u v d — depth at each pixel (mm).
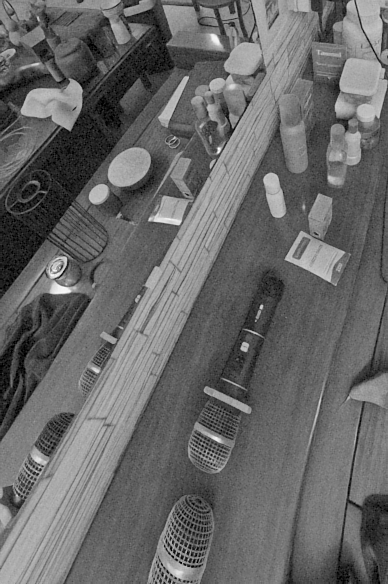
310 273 539
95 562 337
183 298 487
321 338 470
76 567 337
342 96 754
